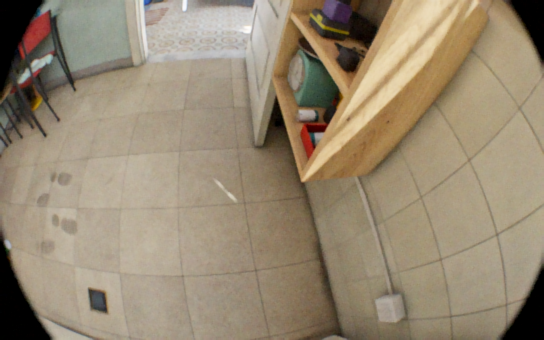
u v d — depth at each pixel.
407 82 0.286
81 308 0.451
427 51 0.229
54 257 0.512
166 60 1.405
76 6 0.616
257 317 0.683
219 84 1.335
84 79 1.154
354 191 0.655
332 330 0.688
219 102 1.243
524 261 0.114
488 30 0.157
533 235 0.109
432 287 0.323
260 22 0.990
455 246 0.287
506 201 0.182
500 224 0.189
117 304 0.548
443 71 0.265
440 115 0.328
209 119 1.156
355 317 0.601
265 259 0.826
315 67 0.550
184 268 0.730
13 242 0.369
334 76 0.352
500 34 0.134
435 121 0.344
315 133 0.551
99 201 0.762
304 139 0.558
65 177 0.747
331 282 0.794
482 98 0.221
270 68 0.751
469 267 0.240
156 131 1.042
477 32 0.177
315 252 0.880
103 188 0.801
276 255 0.844
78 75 1.114
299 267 0.832
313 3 0.488
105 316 0.490
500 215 0.192
